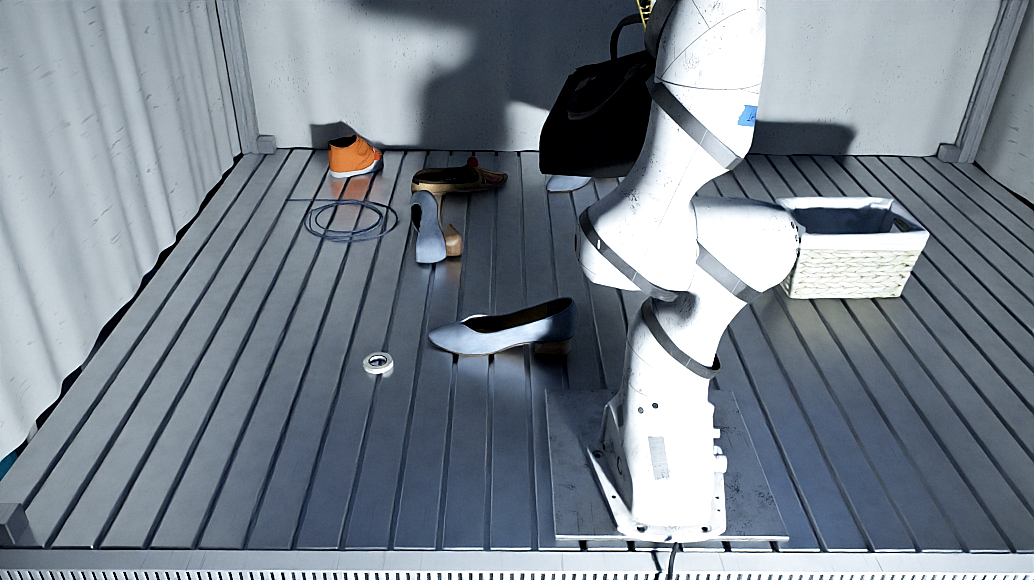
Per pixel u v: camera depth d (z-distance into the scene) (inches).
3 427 42.27
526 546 38.12
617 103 52.17
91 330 51.29
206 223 66.63
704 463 38.48
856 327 54.80
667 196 33.06
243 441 44.04
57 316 47.26
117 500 40.20
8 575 37.09
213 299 56.51
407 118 80.04
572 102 55.43
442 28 75.23
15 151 42.80
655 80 32.65
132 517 39.25
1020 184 74.16
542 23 75.14
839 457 43.73
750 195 73.30
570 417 45.71
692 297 36.61
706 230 34.22
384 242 64.27
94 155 51.17
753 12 29.95
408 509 39.99
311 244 63.77
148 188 59.80
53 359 47.11
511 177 75.94
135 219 57.40
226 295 56.99
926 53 76.91
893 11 74.84
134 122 57.32
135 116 57.32
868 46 76.39
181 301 56.21
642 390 38.80
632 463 38.69
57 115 47.33
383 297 57.11
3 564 36.86
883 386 49.21
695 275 34.77
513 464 42.85
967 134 79.40
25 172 43.70
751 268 34.58
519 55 76.70
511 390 48.27
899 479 42.36
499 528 39.04
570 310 49.55
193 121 68.25
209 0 71.66
